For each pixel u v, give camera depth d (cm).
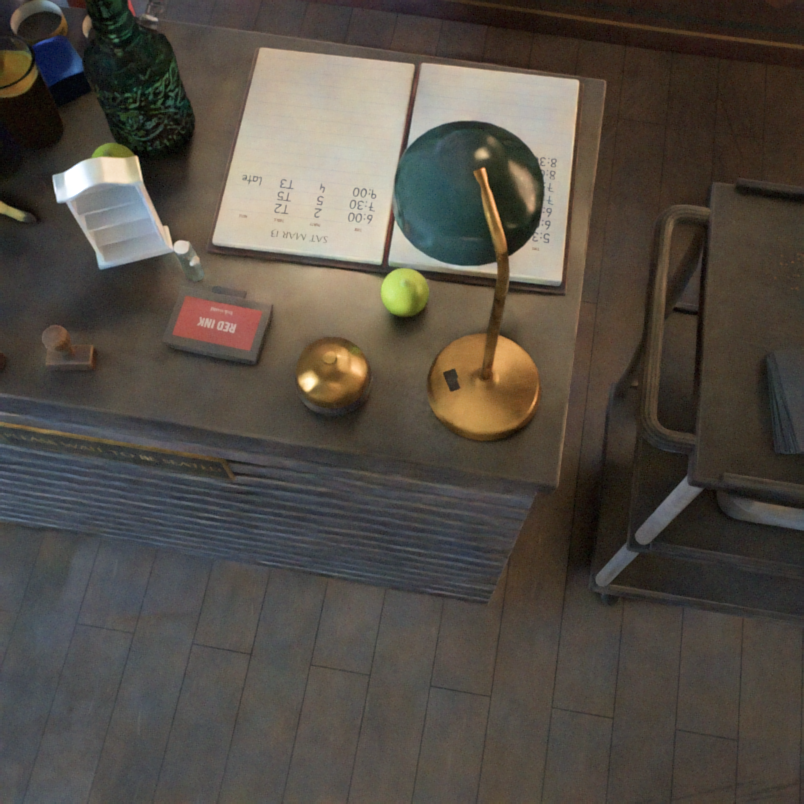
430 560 150.2
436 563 150.9
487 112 115.7
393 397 103.9
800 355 110.2
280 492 127.3
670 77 235.1
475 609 186.6
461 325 107.1
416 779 175.1
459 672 182.1
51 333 98.5
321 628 185.1
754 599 170.6
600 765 176.1
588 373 205.4
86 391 104.0
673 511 123.4
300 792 174.2
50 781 174.7
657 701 180.3
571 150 113.7
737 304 117.2
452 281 109.2
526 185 79.8
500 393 101.5
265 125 115.3
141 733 177.9
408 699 180.3
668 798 174.0
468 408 101.2
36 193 113.4
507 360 103.2
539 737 177.8
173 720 178.7
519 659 183.1
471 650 183.7
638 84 234.3
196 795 173.9
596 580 171.1
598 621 185.8
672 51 238.0
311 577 188.8
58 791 174.1
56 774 175.2
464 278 108.8
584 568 189.7
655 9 242.6
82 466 131.6
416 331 106.8
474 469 100.8
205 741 177.4
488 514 120.8
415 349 106.0
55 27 122.8
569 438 199.9
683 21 241.2
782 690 181.1
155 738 177.5
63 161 115.1
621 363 206.3
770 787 174.8
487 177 77.7
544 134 114.5
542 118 115.4
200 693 180.6
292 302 108.1
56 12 123.5
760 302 117.4
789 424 107.9
